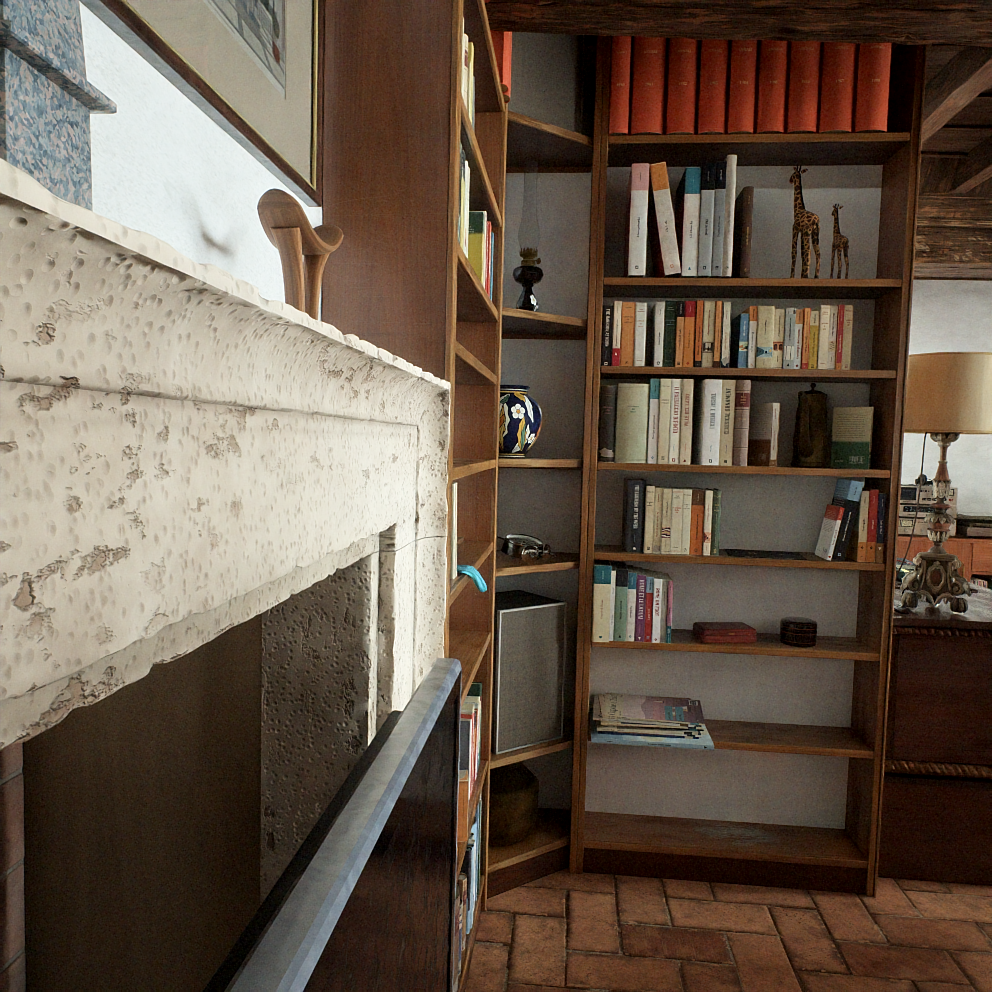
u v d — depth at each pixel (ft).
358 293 4.125
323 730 3.495
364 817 1.908
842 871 7.453
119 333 1.289
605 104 7.183
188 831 3.602
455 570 4.989
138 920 3.654
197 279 1.350
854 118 7.015
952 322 17.545
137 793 3.615
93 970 3.693
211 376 1.640
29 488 1.124
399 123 4.049
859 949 6.623
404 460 3.636
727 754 8.093
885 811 7.698
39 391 1.135
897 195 7.217
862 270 7.668
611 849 7.657
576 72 7.218
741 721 8.046
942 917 7.110
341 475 2.644
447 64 4.007
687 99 7.065
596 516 8.069
